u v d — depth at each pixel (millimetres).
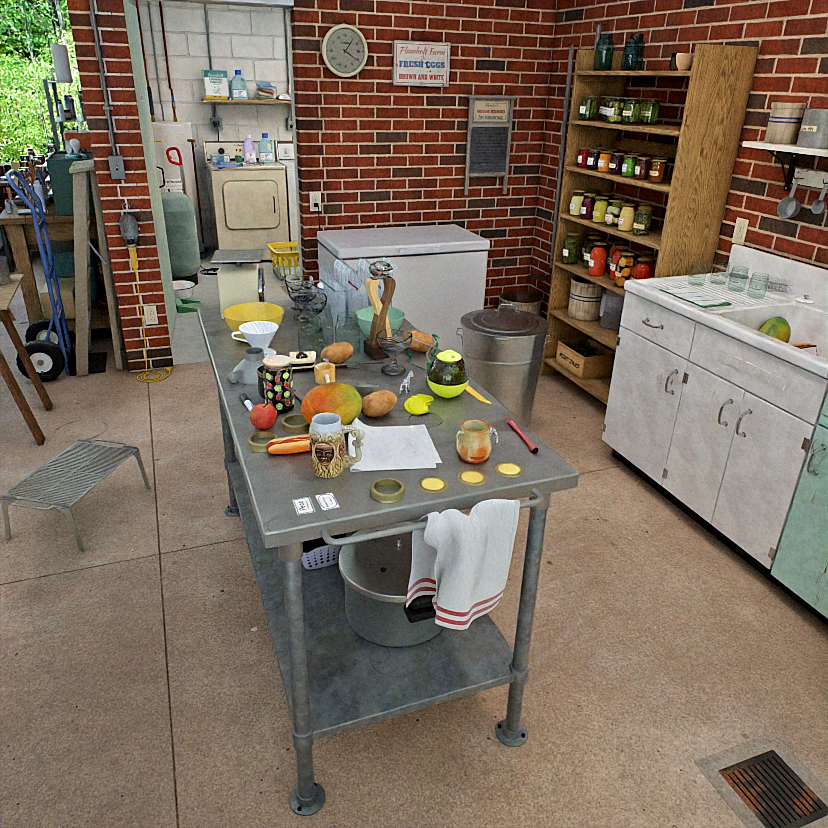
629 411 3176
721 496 2701
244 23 6617
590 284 3941
